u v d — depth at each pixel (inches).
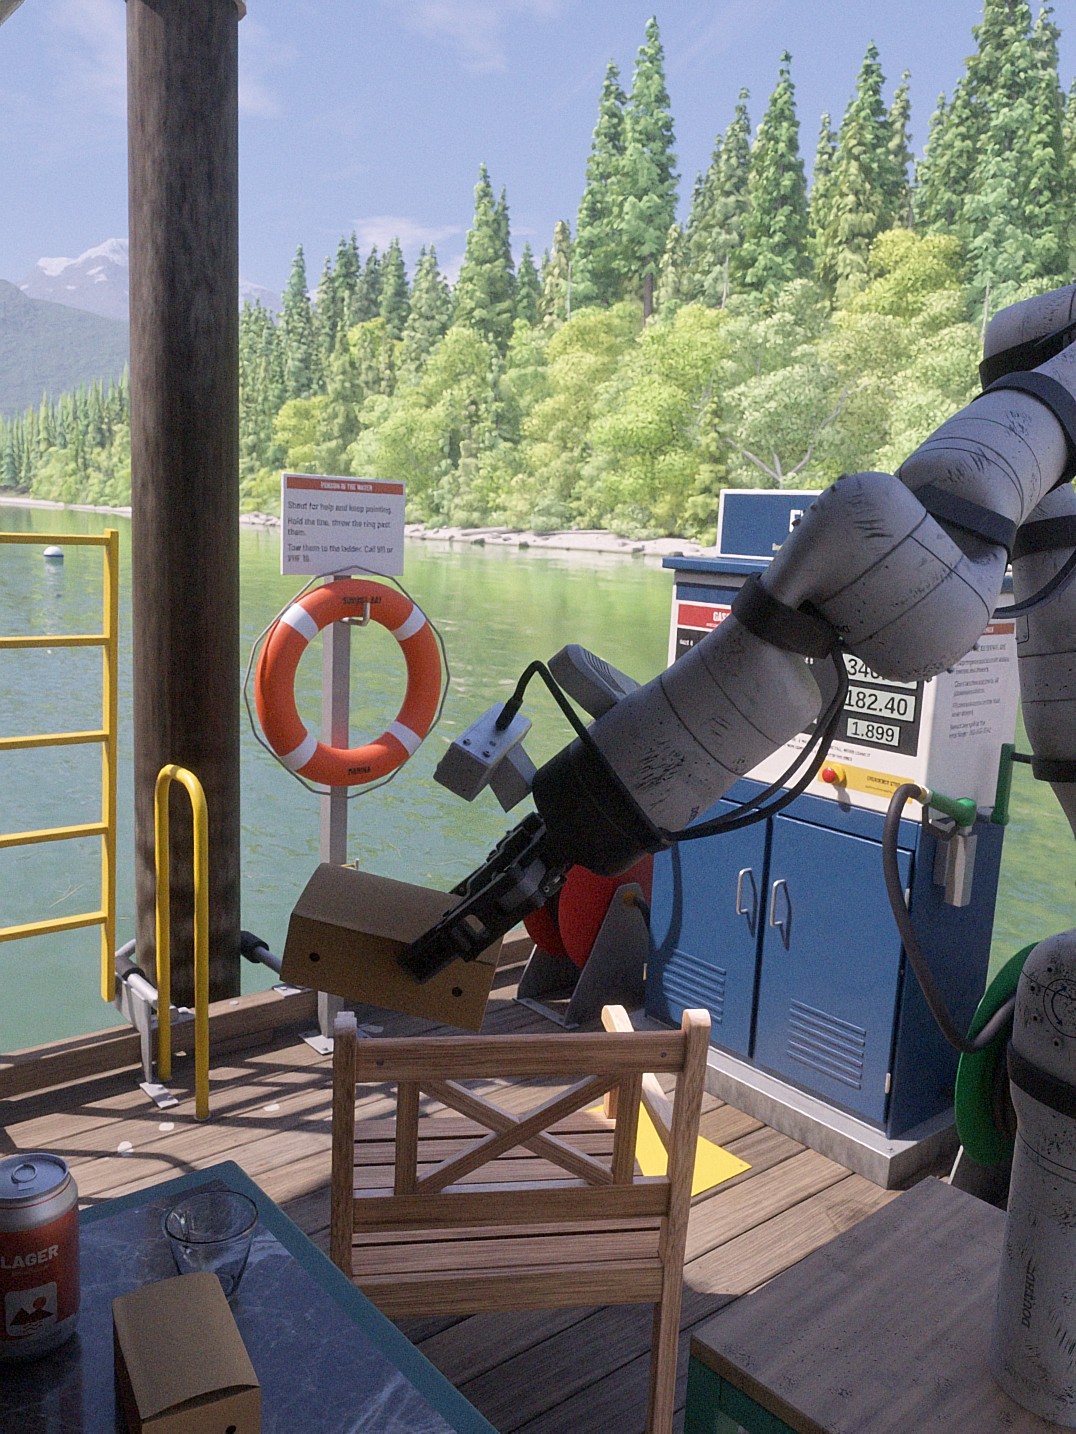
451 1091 70.59
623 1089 72.43
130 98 127.43
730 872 130.29
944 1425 29.91
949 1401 30.75
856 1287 35.23
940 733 111.13
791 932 124.19
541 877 24.03
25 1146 115.42
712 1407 32.43
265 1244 36.03
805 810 122.34
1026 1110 30.21
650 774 23.28
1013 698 119.06
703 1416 32.72
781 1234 106.67
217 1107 124.60
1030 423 24.74
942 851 113.28
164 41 124.50
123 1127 119.75
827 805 120.10
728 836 130.12
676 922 137.45
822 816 120.70
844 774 117.99
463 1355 89.40
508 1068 70.67
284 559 126.80
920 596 21.29
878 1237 37.79
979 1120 107.53
